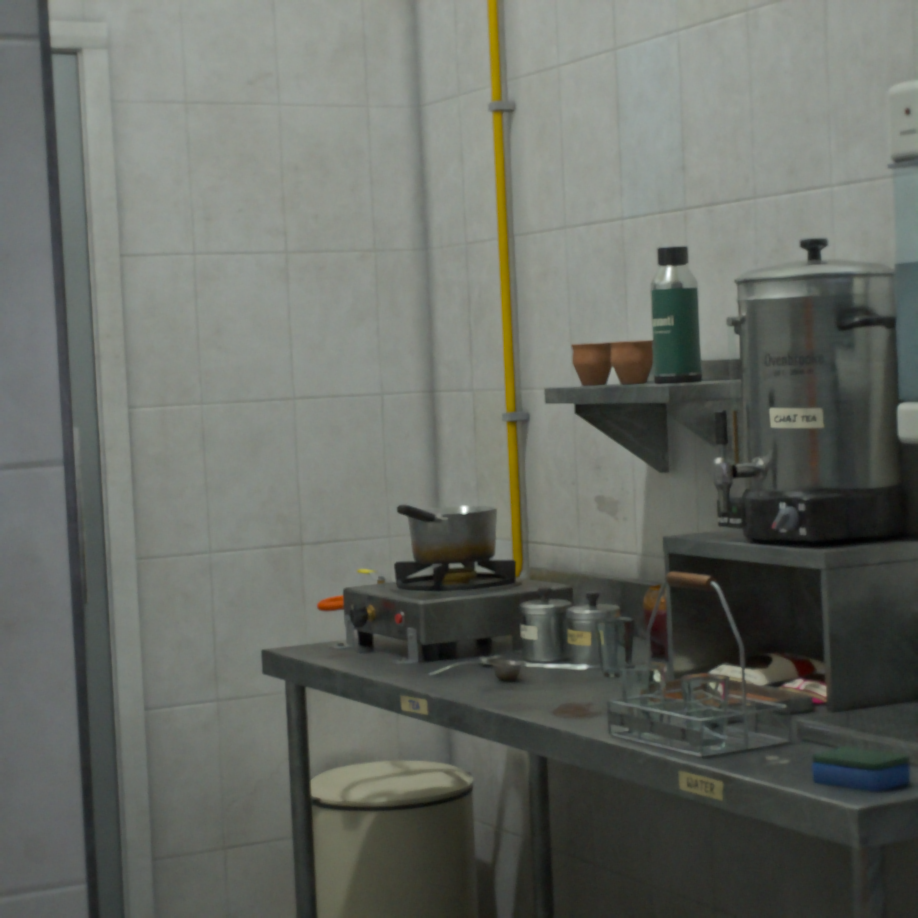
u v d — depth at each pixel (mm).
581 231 3828
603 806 3886
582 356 3491
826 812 2291
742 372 2986
